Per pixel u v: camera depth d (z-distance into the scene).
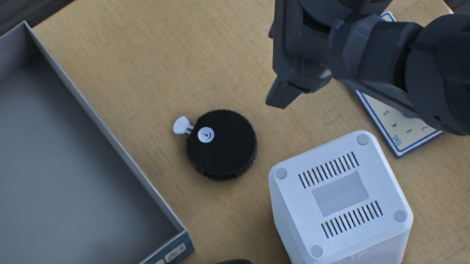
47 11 2.138
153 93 1.263
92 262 1.202
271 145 1.236
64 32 1.294
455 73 0.754
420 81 0.816
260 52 1.272
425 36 0.823
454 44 0.753
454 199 1.205
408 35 0.846
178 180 1.229
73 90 1.217
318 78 1.000
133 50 1.282
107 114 1.258
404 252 1.189
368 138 1.072
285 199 1.058
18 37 1.223
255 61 1.269
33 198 1.229
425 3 1.280
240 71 1.266
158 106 1.258
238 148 1.215
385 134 1.216
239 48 1.275
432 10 1.277
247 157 1.212
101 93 1.267
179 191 1.225
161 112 1.255
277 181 1.064
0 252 1.211
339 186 1.059
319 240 1.042
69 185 1.231
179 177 1.230
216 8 1.293
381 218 1.046
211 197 1.220
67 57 1.283
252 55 1.272
